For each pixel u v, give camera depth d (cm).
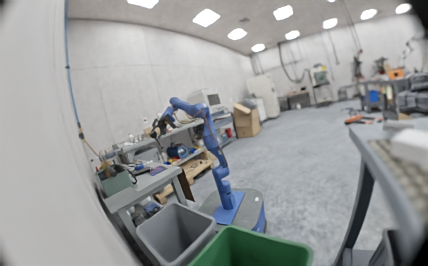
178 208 77.3
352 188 87.5
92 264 9.7
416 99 42.3
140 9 214.8
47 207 7.6
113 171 62.1
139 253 91.3
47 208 7.6
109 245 24.6
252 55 718.5
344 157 134.9
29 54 9.8
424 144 7.7
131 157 168.8
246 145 314.0
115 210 62.1
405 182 8.7
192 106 84.3
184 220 77.0
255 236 43.1
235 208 88.2
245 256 49.4
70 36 156.2
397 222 7.2
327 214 79.0
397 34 210.5
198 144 287.1
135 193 72.3
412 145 9.9
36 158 9.1
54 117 23.8
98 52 198.9
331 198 91.1
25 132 7.8
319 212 84.6
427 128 11.8
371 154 18.8
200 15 296.0
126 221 68.4
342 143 167.9
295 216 92.2
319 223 75.5
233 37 470.9
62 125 33.7
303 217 87.7
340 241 54.4
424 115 37.1
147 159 197.7
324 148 177.8
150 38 283.3
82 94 182.1
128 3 186.0
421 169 7.7
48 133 16.1
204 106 84.9
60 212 9.9
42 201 7.2
